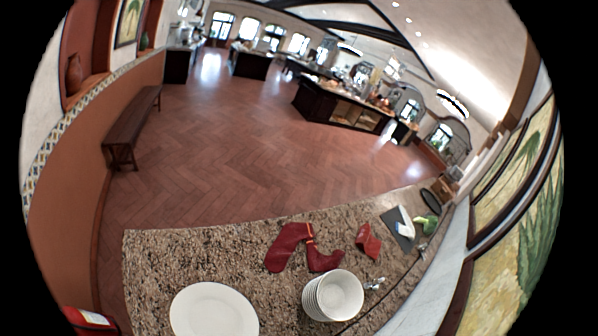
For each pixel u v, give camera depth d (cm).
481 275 17.3
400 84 897.6
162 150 171.1
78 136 50.7
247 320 25.9
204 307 24.9
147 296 24.3
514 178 30.2
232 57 539.4
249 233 54.1
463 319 10.2
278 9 756.9
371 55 1002.8
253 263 46.6
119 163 117.6
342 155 326.0
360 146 402.1
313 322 36.5
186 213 132.9
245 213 159.4
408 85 850.5
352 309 32.1
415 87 776.8
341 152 334.2
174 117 225.8
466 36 115.4
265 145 256.6
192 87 329.2
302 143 302.0
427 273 58.8
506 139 84.8
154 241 37.3
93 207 70.7
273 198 186.8
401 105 1132.5
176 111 239.3
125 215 98.6
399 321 33.7
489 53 89.9
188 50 272.9
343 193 238.3
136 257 30.4
